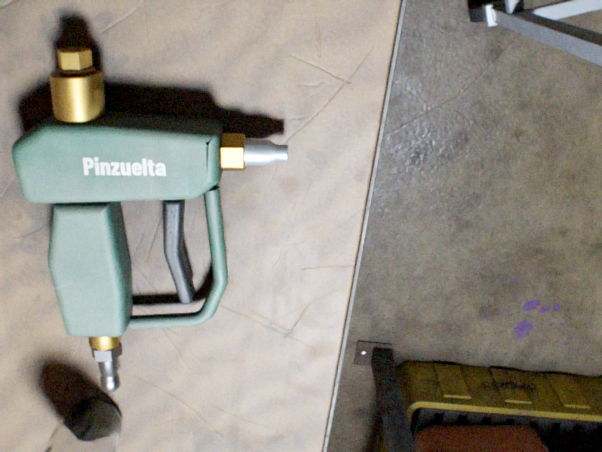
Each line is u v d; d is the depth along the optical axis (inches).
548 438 55.28
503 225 54.06
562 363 59.38
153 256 15.20
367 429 61.35
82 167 13.02
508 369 59.40
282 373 16.52
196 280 15.47
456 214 53.55
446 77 49.36
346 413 60.57
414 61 48.84
